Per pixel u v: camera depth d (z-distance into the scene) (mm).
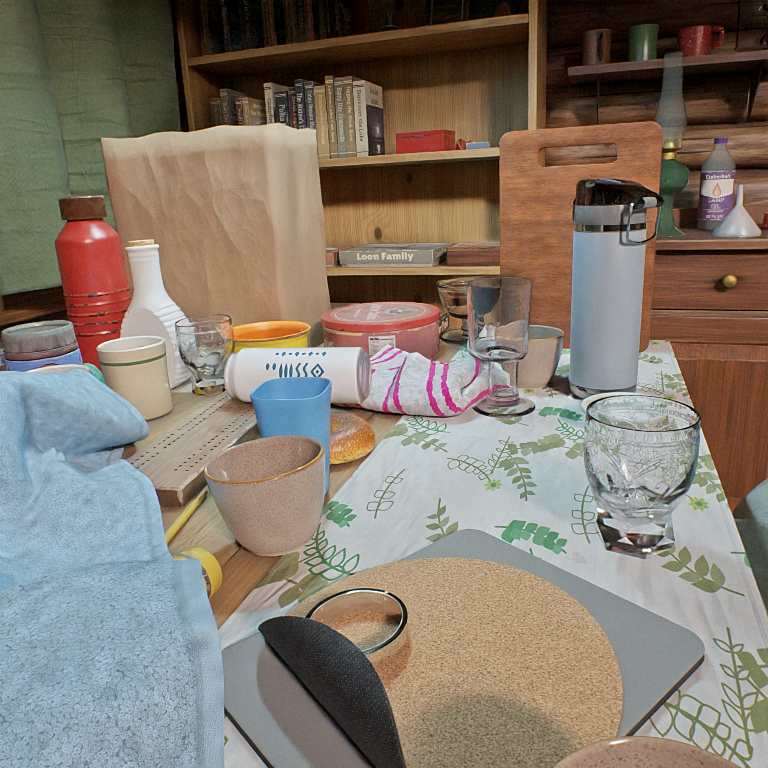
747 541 969
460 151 1765
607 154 1913
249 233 990
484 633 375
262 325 1005
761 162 1810
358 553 479
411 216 2122
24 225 1409
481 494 560
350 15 1956
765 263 1502
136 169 1025
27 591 262
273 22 1939
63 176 1455
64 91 1551
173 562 283
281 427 533
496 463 620
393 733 262
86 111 1579
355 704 282
